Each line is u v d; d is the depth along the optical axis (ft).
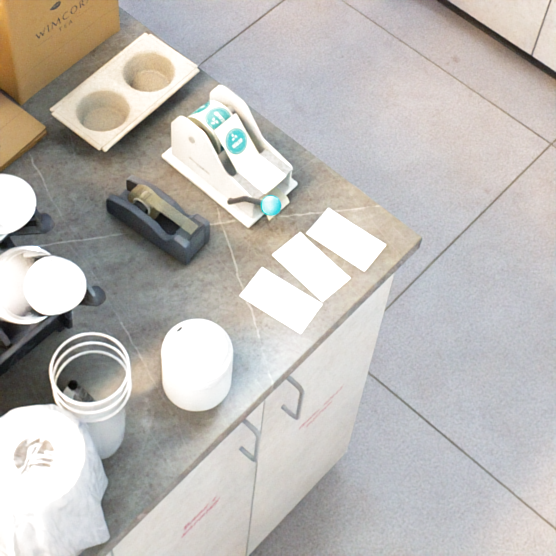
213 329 5.269
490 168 9.967
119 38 6.688
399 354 8.909
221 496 6.244
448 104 10.355
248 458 5.932
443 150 10.057
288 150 6.277
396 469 8.378
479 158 10.023
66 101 6.232
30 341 5.410
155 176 6.141
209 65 10.499
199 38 10.681
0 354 4.850
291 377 5.828
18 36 6.024
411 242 5.971
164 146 6.257
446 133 10.166
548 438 8.565
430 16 10.963
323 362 6.220
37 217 4.927
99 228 5.940
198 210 6.029
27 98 6.393
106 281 5.763
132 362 5.516
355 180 9.834
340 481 8.309
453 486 8.323
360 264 5.878
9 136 6.186
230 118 5.898
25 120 6.252
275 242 5.936
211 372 5.178
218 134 5.859
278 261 5.872
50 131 6.283
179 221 5.900
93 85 6.308
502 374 8.849
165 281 5.777
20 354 5.410
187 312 5.683
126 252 5.864
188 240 5.719
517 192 9.833
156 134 6.301
